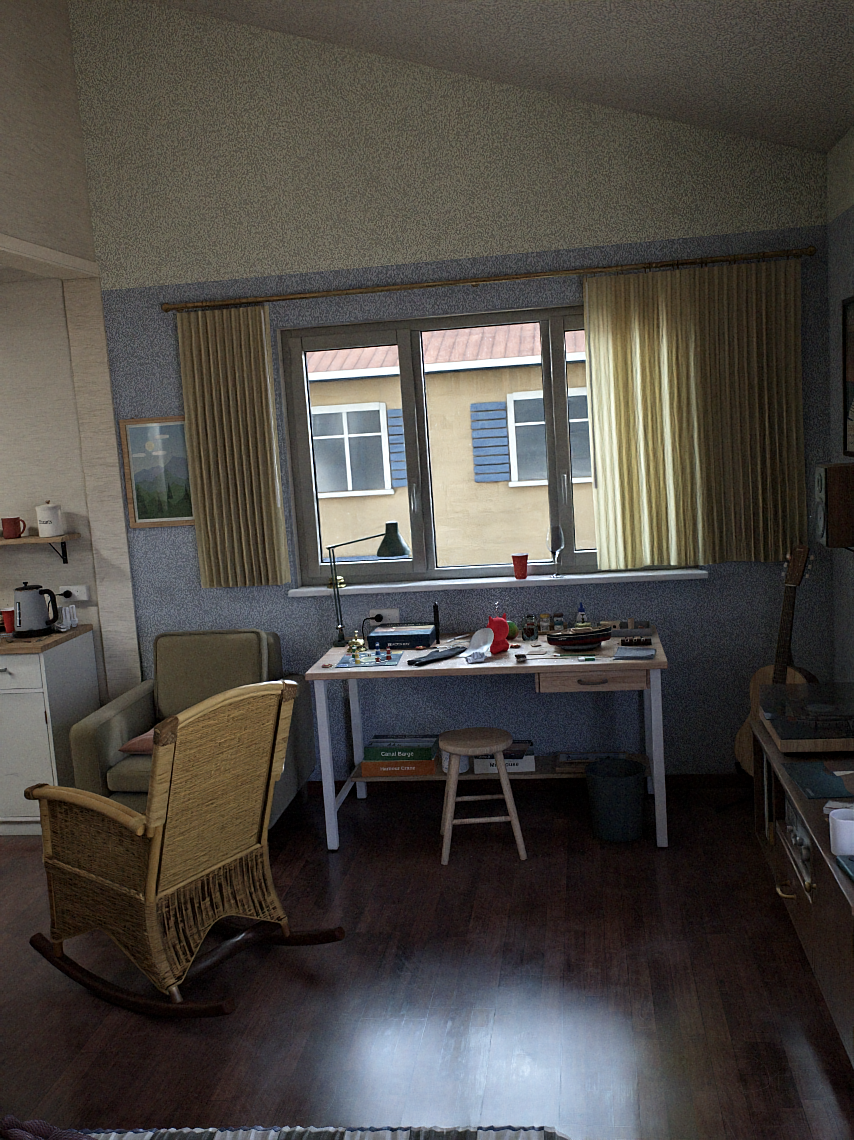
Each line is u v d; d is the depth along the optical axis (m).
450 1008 3.169
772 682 4.472
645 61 3.828
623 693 4.826
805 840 3.134
